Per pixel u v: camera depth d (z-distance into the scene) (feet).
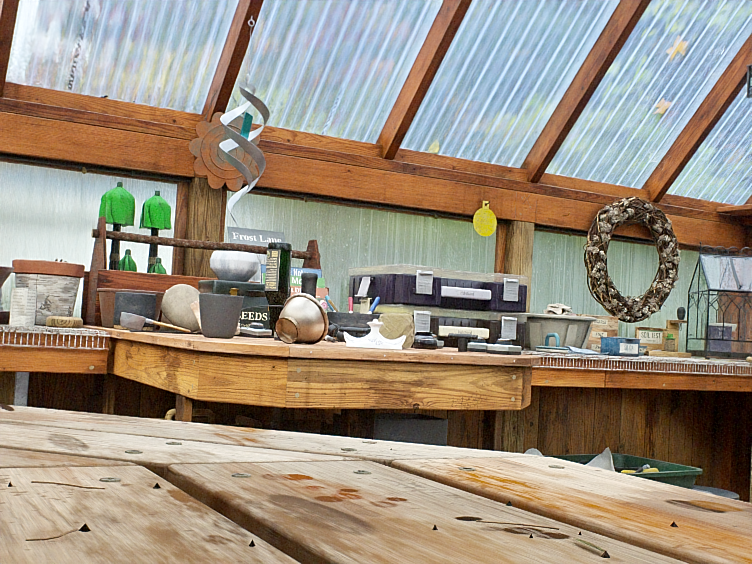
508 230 10.928
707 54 10.816
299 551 0.872
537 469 1.424
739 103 11.572
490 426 6.579
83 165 8.523
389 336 5.813
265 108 8.192
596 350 10.589
